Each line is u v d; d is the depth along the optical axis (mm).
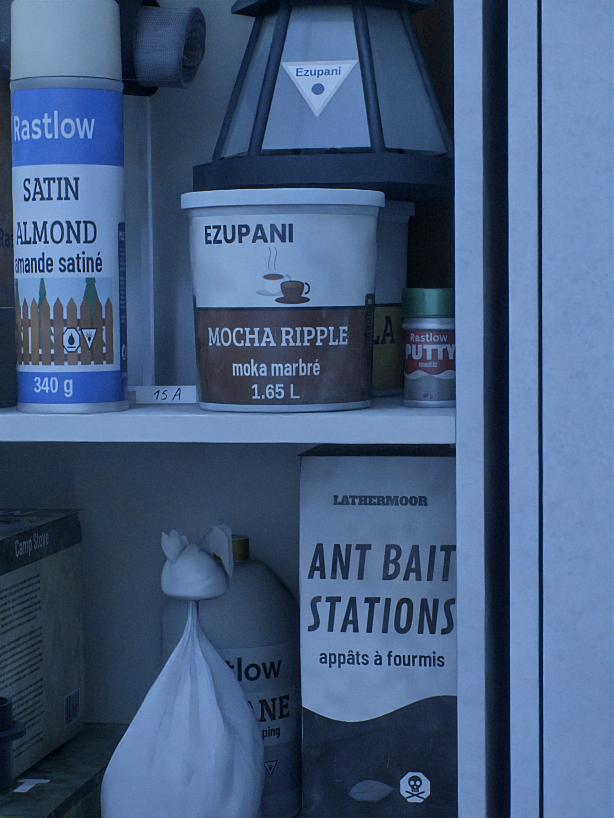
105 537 1375
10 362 1158
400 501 1139
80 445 1374
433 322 1103
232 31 1332
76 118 1074
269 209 1055
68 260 1078
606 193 994
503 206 1142
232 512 1355
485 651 1039
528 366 1008
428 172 1136
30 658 1195
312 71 1138
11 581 1162
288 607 1276
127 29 1190
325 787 1159
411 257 1301
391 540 1141
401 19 1175
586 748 1015
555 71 994
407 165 1120
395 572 1142
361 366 1090
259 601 1262
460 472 1034
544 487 1010
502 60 1133
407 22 1175
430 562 1138
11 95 1093
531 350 1007
